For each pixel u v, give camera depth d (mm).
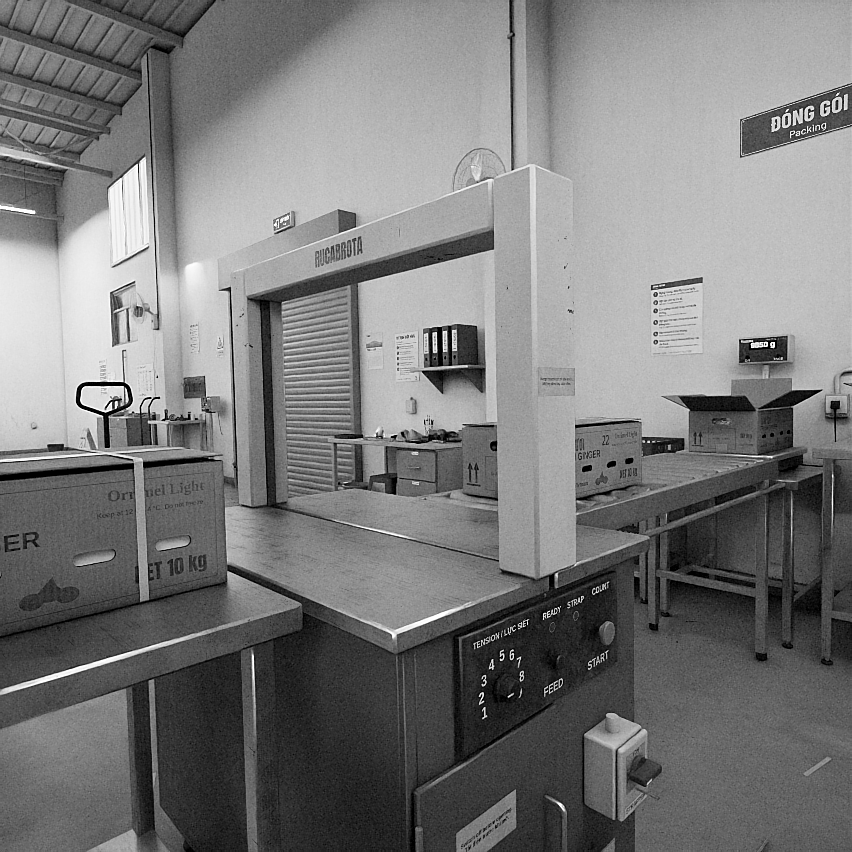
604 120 3710
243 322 1540
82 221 12007
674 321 3451
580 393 3927
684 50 3340
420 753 782
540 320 892
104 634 731
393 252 1103
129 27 7703
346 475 5745
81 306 12356
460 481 4204
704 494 1941
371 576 944
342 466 5807
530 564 910
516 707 895
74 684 637
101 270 11258
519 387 908
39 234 13260
